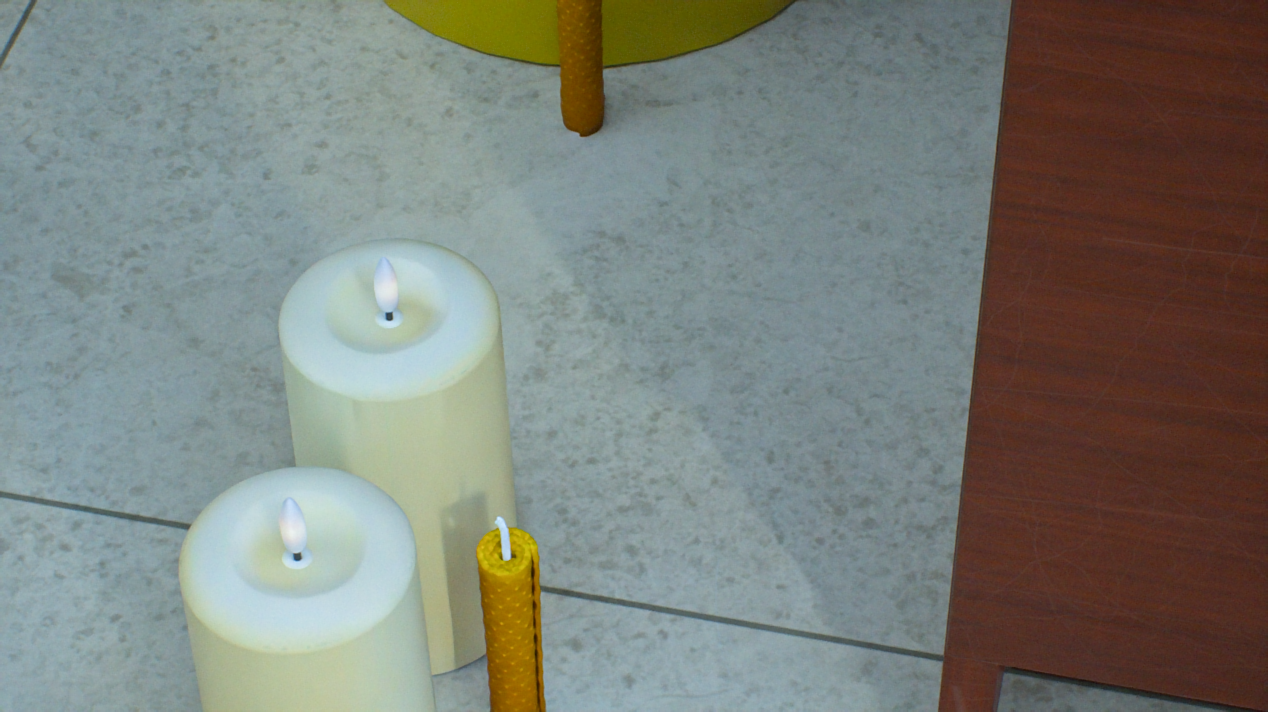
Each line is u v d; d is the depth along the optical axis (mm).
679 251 1197
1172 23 743
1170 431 849
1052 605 917
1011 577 911
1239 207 782
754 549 1096
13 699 1056
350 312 976
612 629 1073
